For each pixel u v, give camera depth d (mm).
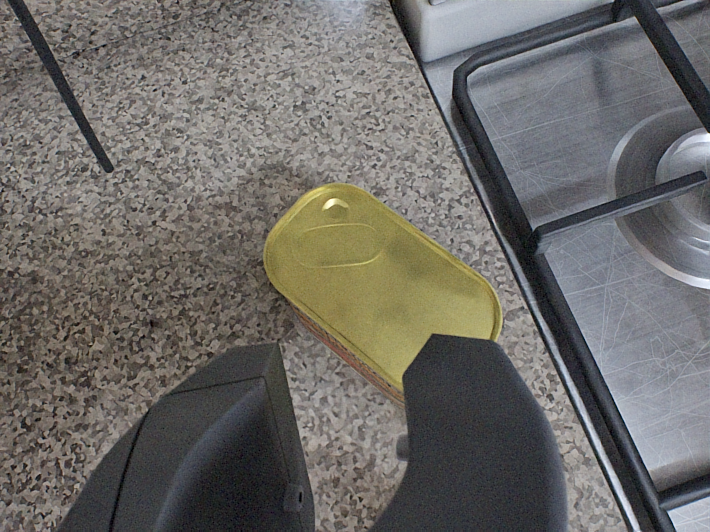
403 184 356
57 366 333
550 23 417
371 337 245
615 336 344
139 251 353
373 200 264
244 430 123
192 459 107
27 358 336
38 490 312
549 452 97
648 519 312
